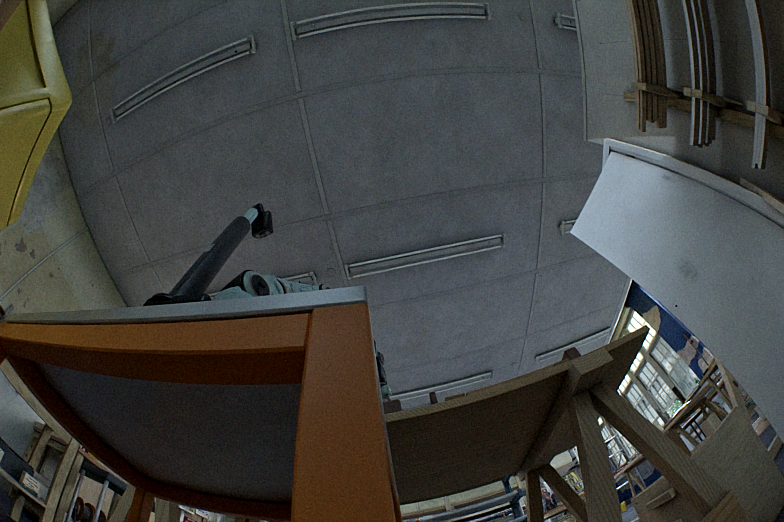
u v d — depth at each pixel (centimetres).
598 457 34.1
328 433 8.0
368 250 307.0
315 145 248.0
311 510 5.7
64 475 51.3
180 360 11.3
